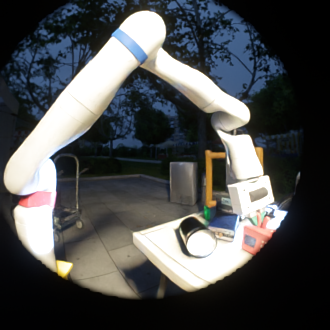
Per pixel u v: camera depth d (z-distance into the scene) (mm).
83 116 269
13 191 262
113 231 1683
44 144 260
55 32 3158
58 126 258
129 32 243
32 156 259
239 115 333
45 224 297
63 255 1131
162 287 365
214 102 333
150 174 6263
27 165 259
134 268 1059
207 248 323
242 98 5701
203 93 324
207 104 340
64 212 2153
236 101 346
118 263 1114
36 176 285
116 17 3676
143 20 241
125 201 2900
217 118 383
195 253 321
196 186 2904
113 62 252
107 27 4286
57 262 346
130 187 4207
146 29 245
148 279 932
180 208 2529
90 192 3502
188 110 6916
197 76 317
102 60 251
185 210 2426
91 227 1747
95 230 1679
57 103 258
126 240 1495
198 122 6246
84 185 4278
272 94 14576
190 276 247
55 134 261
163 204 2752
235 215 466
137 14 242
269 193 320
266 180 329
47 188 328
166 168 5955
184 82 327
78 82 254
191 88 325
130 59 258
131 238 1541
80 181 4875
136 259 1180
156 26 248
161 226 485
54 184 337
